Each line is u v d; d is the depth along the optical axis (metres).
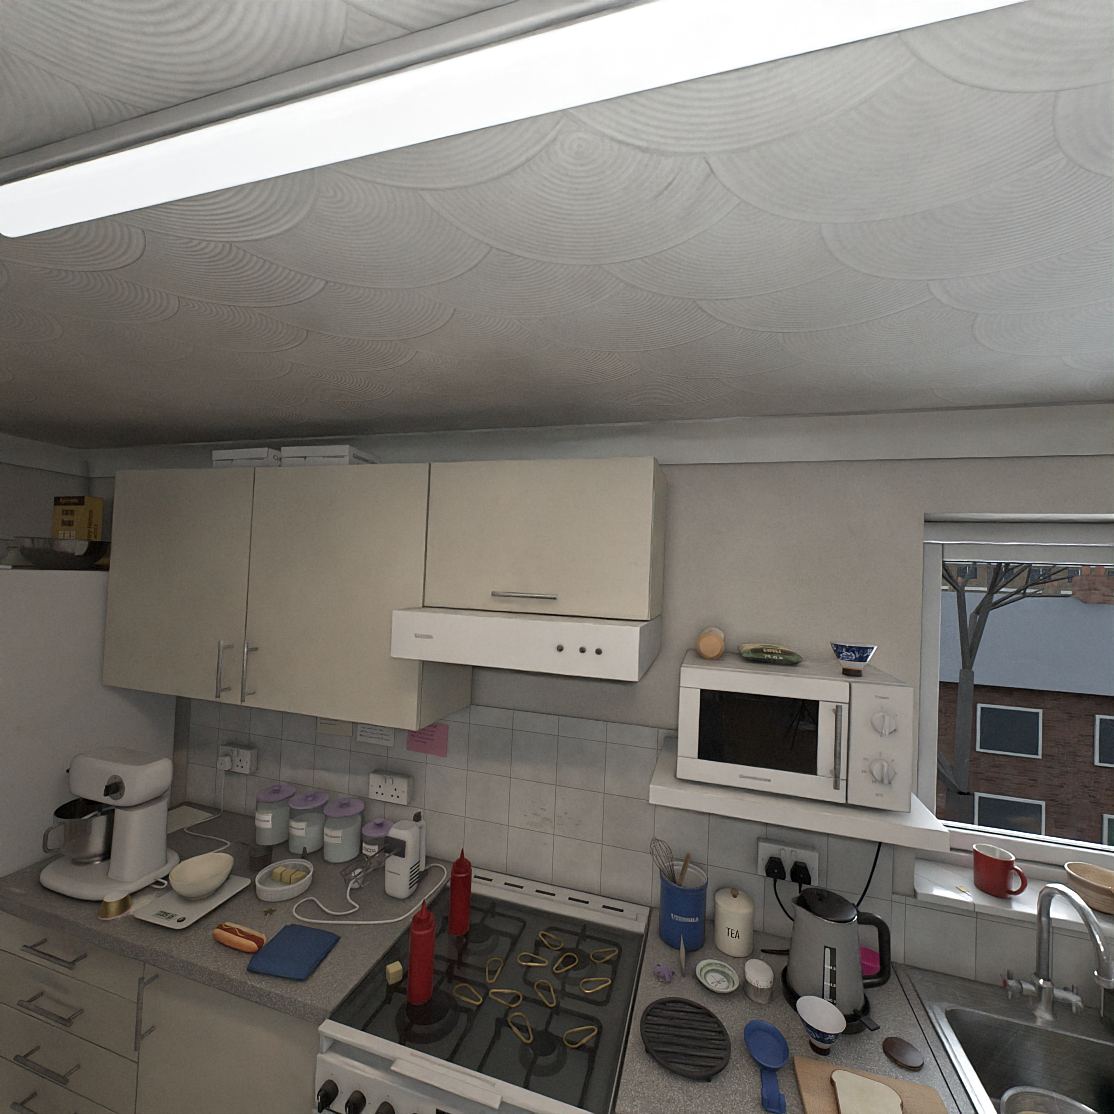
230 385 1.291
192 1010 1.247
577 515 1.257
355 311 0.891
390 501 1.414
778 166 0.544
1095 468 1.223
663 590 1.507
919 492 1.327
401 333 0.966
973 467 1.295
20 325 1.002
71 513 2.016
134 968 1.307
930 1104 0.927
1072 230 0.620
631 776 1.508
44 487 2.089
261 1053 1.183
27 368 1.233
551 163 0.553
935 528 1.460
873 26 0.364
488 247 0.700
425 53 0.420
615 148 0.530
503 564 1.310
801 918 1.165
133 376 1.256
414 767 1.718
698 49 0.384
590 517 1.248
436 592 1.363
